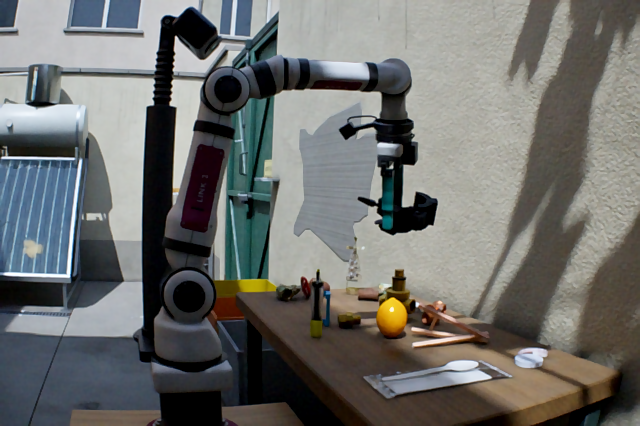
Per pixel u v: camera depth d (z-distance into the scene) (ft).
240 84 2.394
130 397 7.788
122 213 17.286
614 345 2.494
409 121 2.911
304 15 7.829
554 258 3.030
